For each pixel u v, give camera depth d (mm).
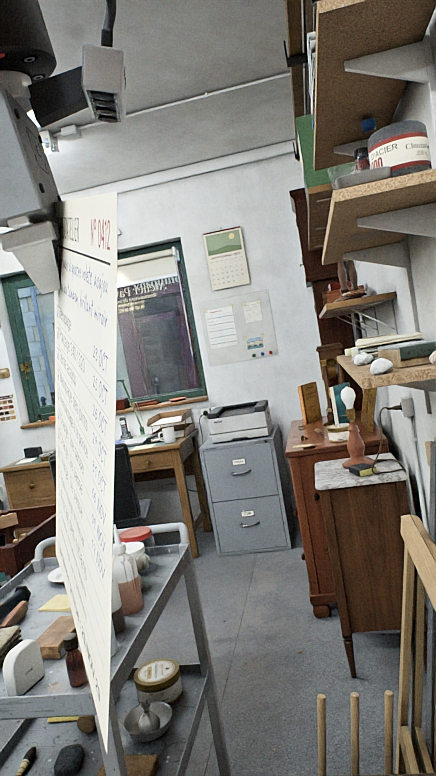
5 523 2735
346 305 1952
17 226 353
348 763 1714
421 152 963
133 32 2242
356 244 1497
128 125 3111
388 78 1213
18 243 368
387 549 2045
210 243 3980
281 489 3476
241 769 1765
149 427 4225
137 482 4289
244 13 2242
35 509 2744
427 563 1261
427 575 1231
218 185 3944
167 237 4047
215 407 4080
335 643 2378
